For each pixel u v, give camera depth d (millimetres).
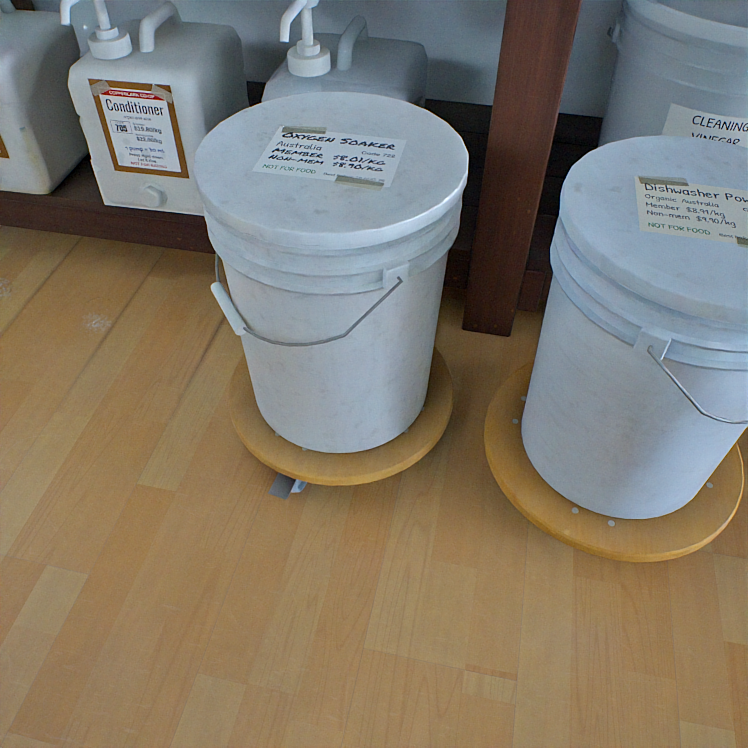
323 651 849
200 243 1236
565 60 858
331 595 900
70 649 848
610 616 880
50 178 1201
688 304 581
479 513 985
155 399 1129
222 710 801
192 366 1181
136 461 1044
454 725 791
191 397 1133
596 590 905
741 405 689
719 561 933
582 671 833
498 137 954
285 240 646
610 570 924
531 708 803
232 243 707
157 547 946
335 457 928
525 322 1259
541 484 899
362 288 696
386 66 1012
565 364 754
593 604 891
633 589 905
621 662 840
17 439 1072
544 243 1128
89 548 944
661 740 778
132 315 1269
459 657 845
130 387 1147
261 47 1503
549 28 834
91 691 814
